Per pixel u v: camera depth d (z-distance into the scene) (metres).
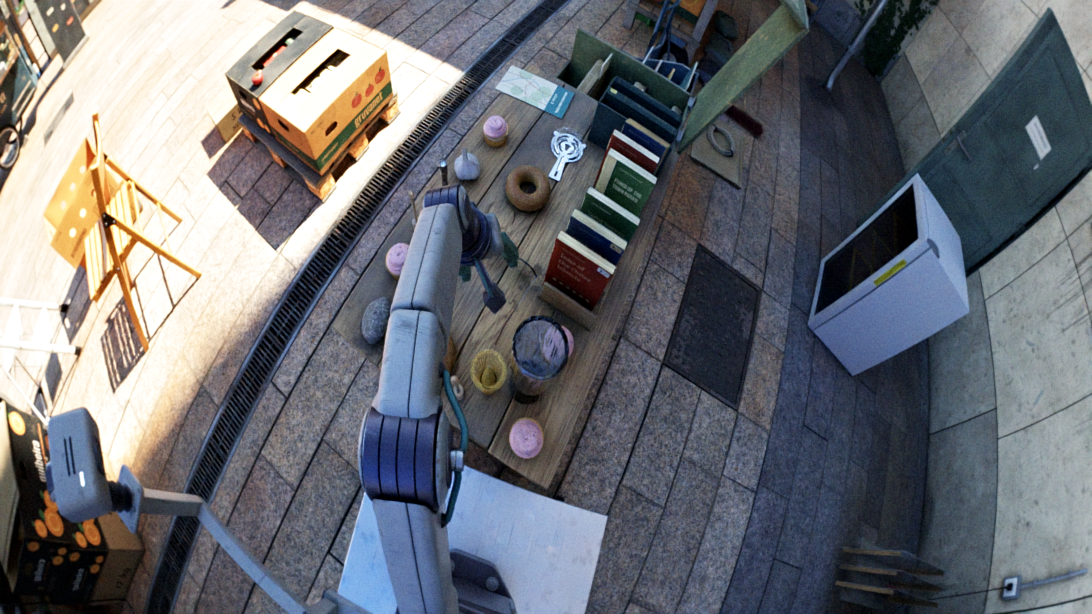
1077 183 0.731
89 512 0.110
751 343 1.728
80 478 0.110
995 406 1.247
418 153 1.745
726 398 1.595
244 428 1.104
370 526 0.656
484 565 0.644
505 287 0.753
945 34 2.453
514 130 0.913
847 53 2.664
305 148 1.309
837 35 3.896
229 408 1.141
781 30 0.723
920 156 2.771
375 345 0.654
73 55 1.348
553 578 0.697
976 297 1.683
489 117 0.847
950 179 1.577
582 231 0.660
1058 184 0.895
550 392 0.693
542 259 0.793
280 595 0.344
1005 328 1.324
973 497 1.173
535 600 0.671
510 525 0.725
